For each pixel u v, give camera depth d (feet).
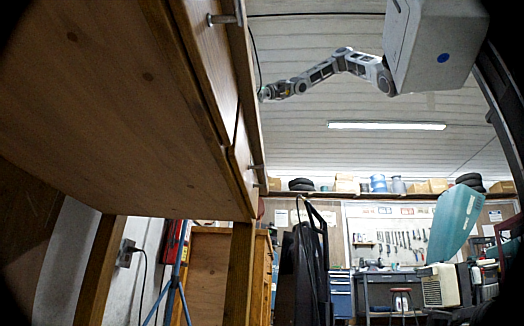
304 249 3.766
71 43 0.741
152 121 1.118
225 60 1.128
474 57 1.650
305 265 3.870
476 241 13.511
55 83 0.913
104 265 2.575
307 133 17.310
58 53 0.777
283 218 16.829
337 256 15.286
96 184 1.941
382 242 15.305
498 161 18.408
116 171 1.666
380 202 16.592
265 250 5.286
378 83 2.874
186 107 1.015
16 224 1.853
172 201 2.169
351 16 9.669
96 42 0.741
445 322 7.407
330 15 9.739
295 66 12.277
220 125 1.132
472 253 13.378
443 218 7.692
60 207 2.373
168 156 1.413
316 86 13.361
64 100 1.008
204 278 5.049
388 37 2.201
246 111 1.671
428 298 7.083
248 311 2.312
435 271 6.754
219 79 1.031
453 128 15.361
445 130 15.645
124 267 3.251
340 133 17.028
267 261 6.163
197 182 1.733
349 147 18.518
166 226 4.875
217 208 2.259
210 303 4.801
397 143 17.538
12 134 1.300
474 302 6.455
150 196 2.092
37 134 1.284
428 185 16.247
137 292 3.793
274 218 16.907
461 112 13.908
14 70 0.838
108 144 1.335
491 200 15.609
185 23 0.693
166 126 1.146
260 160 2.278
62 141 1.339
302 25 10.273
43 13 0.630
